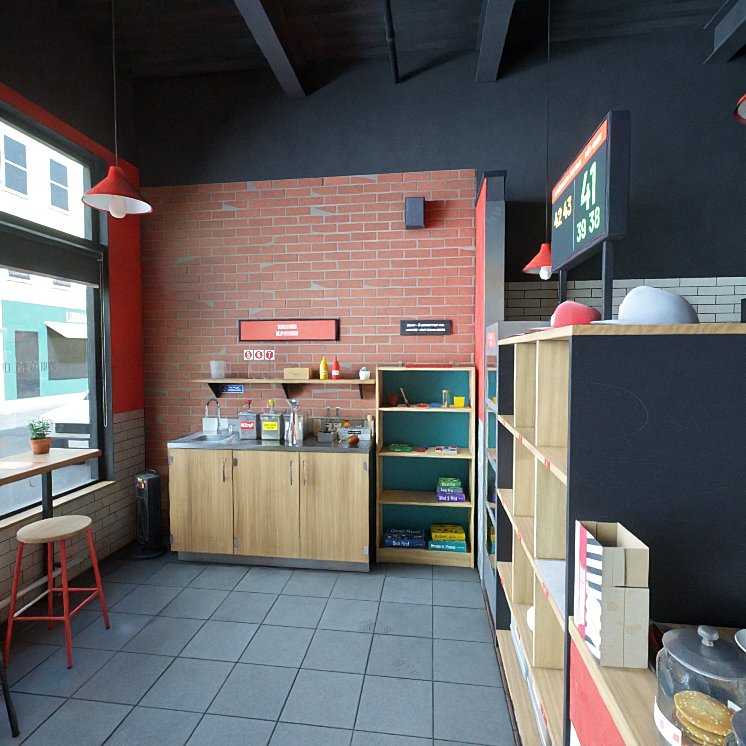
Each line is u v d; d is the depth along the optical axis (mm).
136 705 2025
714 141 3248
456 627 2592
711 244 3277
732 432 1090
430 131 3520
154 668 2259
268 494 3251
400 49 3471
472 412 3261
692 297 3309
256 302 3762
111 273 3527
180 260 3841
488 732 1872
